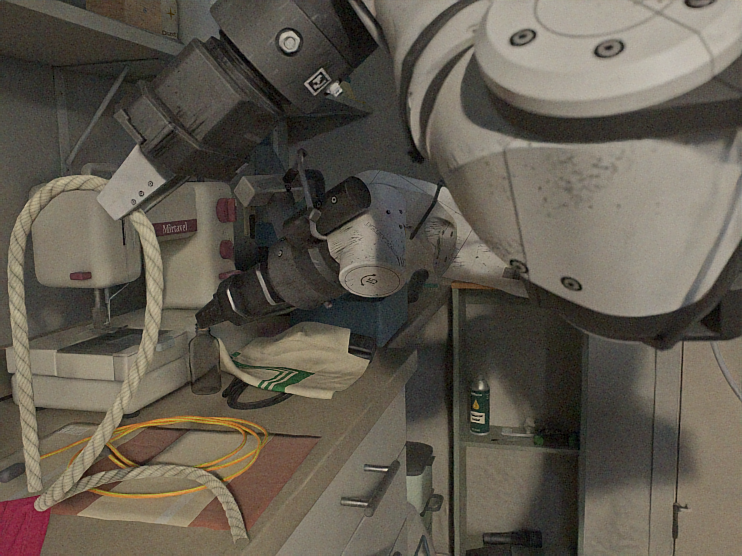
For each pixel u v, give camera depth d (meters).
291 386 0.861
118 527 0.540
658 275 0.226
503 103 0.196
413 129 0.276
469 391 1.945
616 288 0.235
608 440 1.860
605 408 1.850
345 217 0.650
